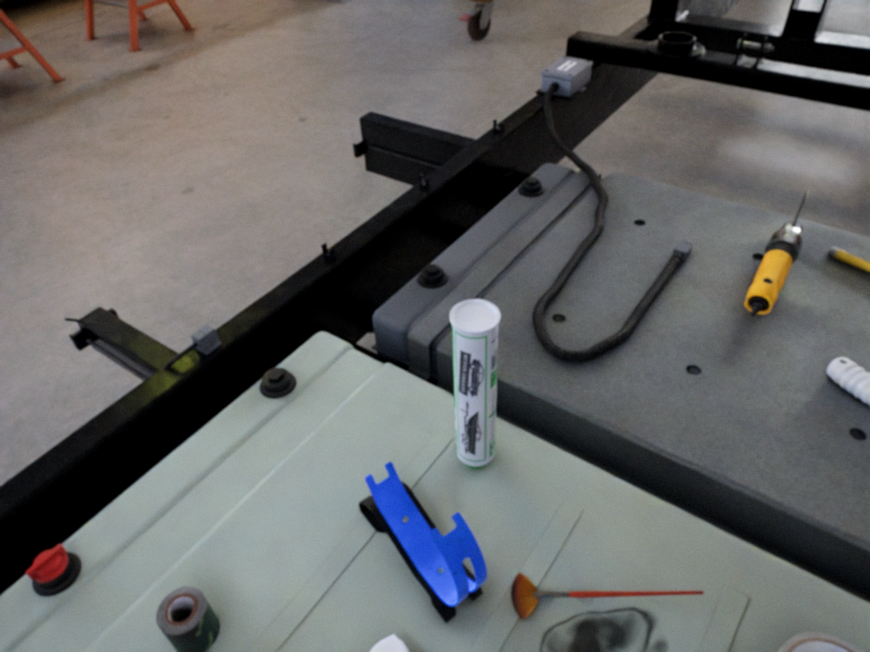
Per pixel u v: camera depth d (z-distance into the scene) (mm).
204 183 2555
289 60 3528
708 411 830
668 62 1588
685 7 1939
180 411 922
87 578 718
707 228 1134
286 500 775
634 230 1143
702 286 1017
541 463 792
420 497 766
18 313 2007
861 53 1678
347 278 1129
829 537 705
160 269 2134
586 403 851
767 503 732
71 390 1741
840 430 795
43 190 2595
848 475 747
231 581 703
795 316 953
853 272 1021
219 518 767
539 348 933
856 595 722
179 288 2050
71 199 2524
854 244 1075
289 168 2608
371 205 2358
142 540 752
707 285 1018
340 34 3799
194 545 741
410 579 692
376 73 3312
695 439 798
